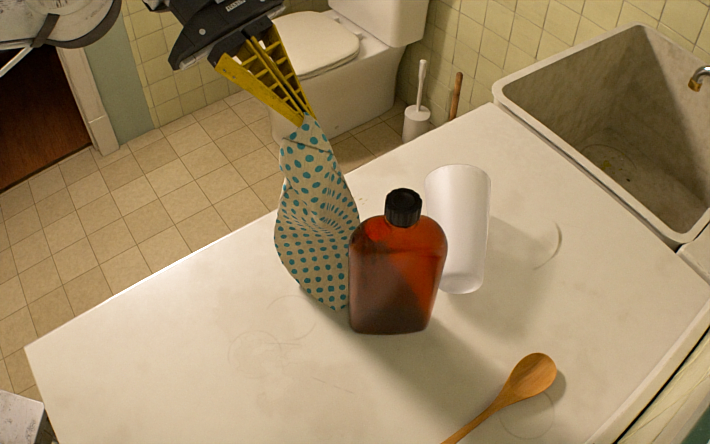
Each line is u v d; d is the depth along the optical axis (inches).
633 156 50.44
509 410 21.85
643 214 28.92
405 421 21.66
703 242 27.58
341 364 23.36
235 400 22.15
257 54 18.05
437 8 70.20
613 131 52.78
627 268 26.51
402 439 21.14
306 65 66.60
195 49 17.07
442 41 73.00
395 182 30.24
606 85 47.25
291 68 18.71
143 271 66.94
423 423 21.59
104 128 77.14
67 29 18.40
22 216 72.65
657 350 23.34
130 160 79.94
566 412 21.64
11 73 98.19
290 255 25.35
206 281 26.01
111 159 80.15
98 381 22.34
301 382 22.78
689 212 45.73
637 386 22.21
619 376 22.60
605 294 25.52
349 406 22.10
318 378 22.92
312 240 24.71
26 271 66.32
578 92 44.28
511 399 21.64
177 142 82.37
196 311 24.93
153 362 23.14
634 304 25.08
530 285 25.94
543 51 58.73
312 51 68.48
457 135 32.80
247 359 23.43
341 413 21.89
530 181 30.43
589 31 51.66
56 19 17.12
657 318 24.50
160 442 20.72
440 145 32.20
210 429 21.25
